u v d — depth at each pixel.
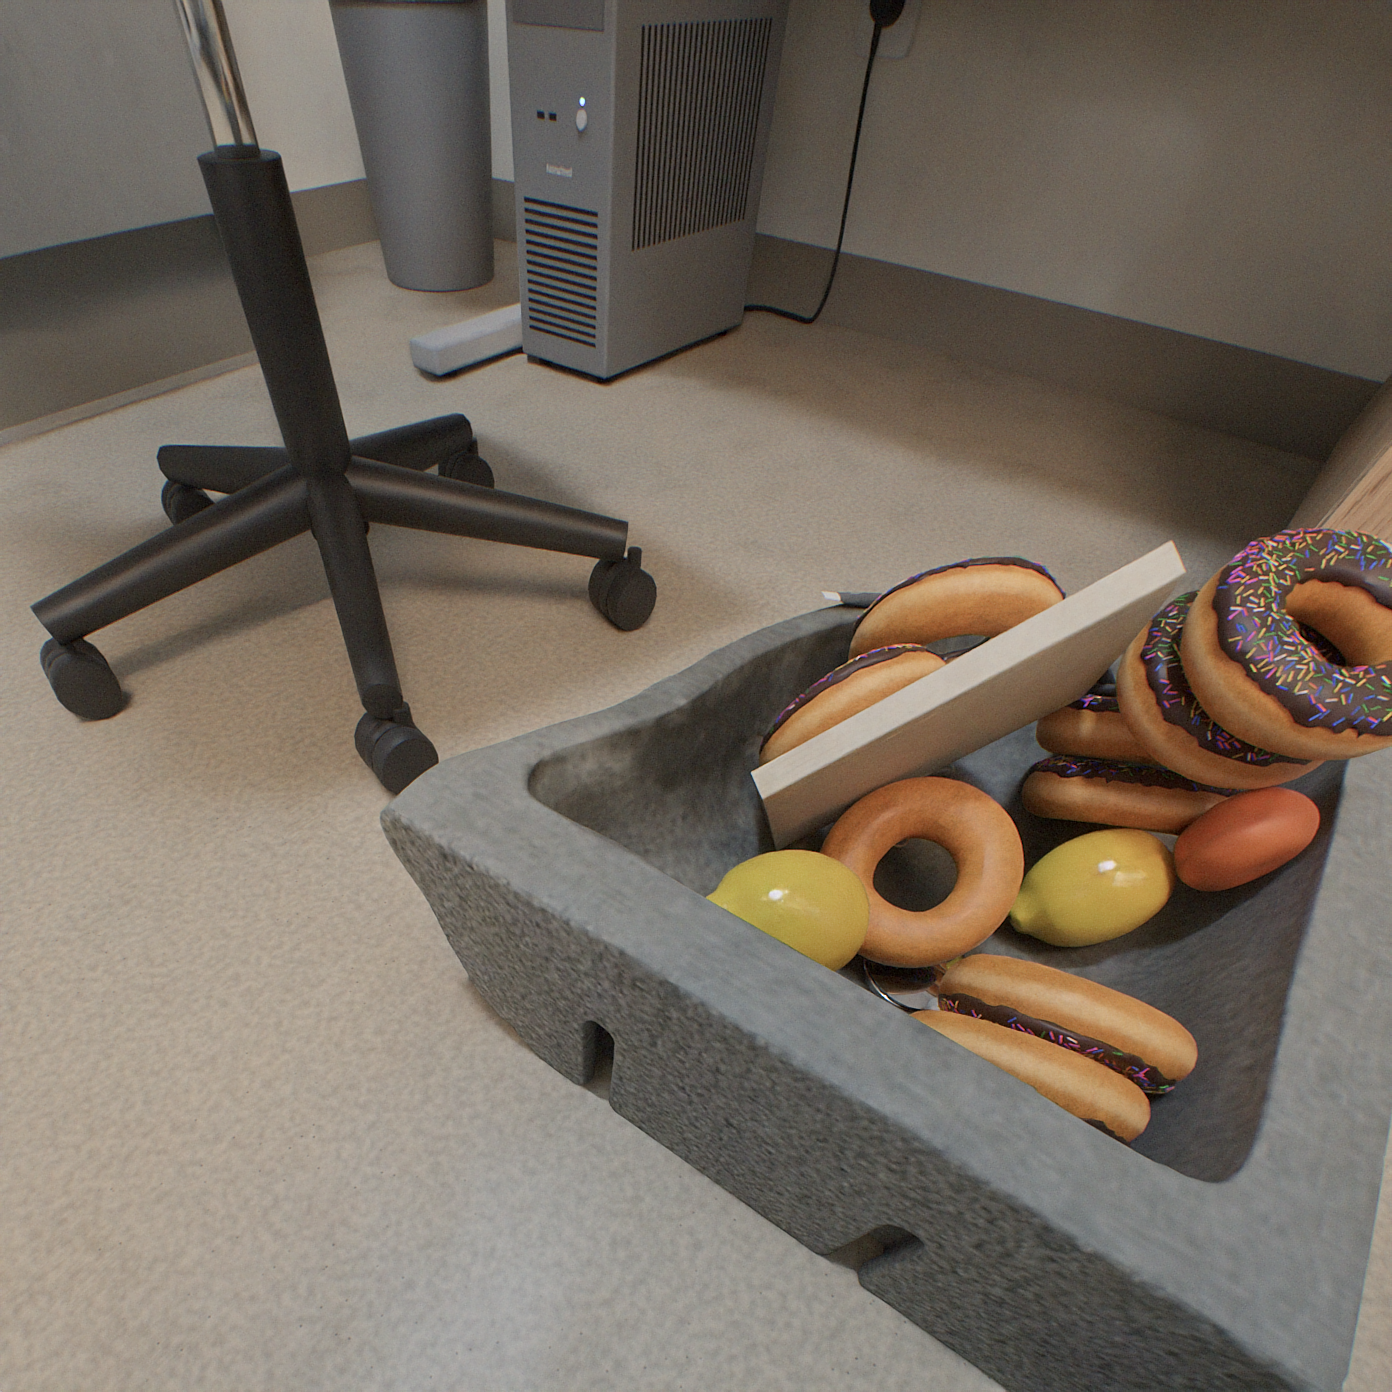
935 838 0.337
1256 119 0.720
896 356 1.007
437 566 0.662
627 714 0.311
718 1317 0.324
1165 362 0.881
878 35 0.825
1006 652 0.256
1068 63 0.772
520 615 0.620
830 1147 0.250
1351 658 0.261
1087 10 0.739
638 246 0.817
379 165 1.003
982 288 0.943
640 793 0.343
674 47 0.707
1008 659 0.256
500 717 0.544
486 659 0.584
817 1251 0.334
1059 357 0.942
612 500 0.740
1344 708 0.234
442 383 0.910
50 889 0.448
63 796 0.492
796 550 0.693
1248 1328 0.183
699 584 0.654
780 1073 0.235
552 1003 0.318
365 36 0.890
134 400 0.867
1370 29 0.646
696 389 0.916
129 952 0.423
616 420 0.855
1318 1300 0.187
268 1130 0.366
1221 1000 0.276
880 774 0.324
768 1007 0.233
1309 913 0.262
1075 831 0.407
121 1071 0.382
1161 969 0.333
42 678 0.564
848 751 0.281
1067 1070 0.228
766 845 0.400
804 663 0.365
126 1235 0.337
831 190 0.974
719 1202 0.351
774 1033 0.228
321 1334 0.316
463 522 0.533
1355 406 0.806
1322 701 0.234
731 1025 0.232
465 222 1.059
